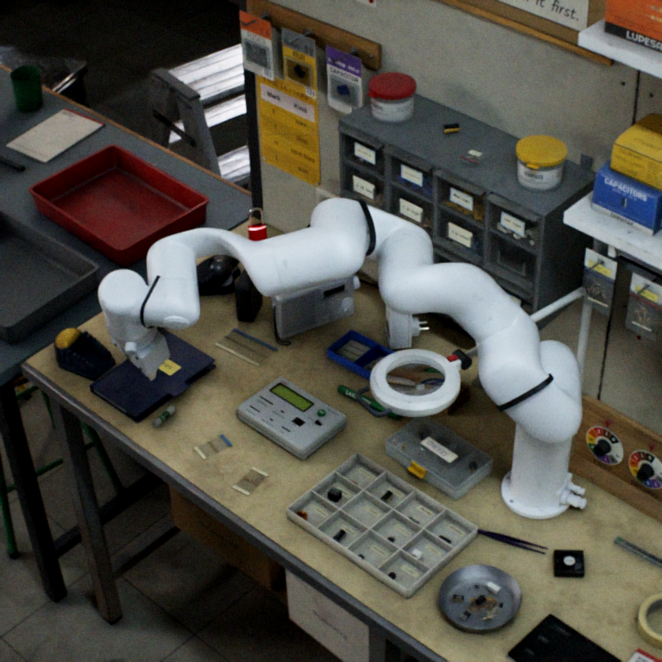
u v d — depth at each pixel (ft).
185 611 10.195
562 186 7.072
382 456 7.776
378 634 7.125
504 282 7.619
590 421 7.468
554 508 7.382
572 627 6.781
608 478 7.537
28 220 9.908
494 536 7.248
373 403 8.053
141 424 8.016
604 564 7.100
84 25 17.788
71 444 8.823
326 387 8.237
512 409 6.618
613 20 5.792
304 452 7.707
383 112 7.524
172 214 9.895
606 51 5.798
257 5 8.379
